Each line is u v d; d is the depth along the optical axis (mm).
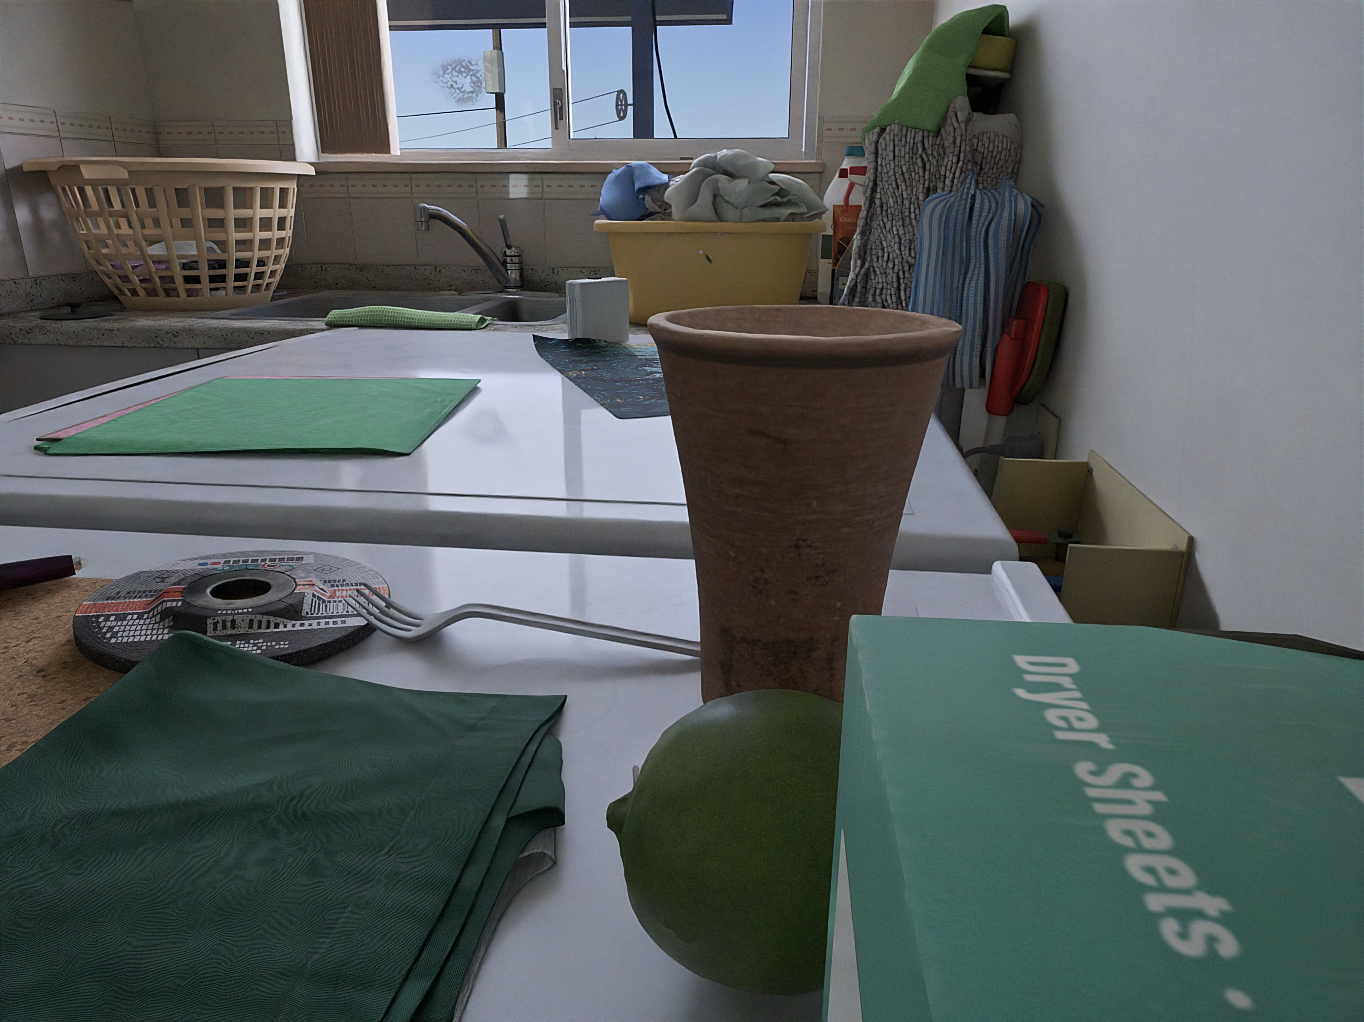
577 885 228
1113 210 721
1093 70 786
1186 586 561
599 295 1007
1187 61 593
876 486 249
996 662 111
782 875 170
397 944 199
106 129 1931
